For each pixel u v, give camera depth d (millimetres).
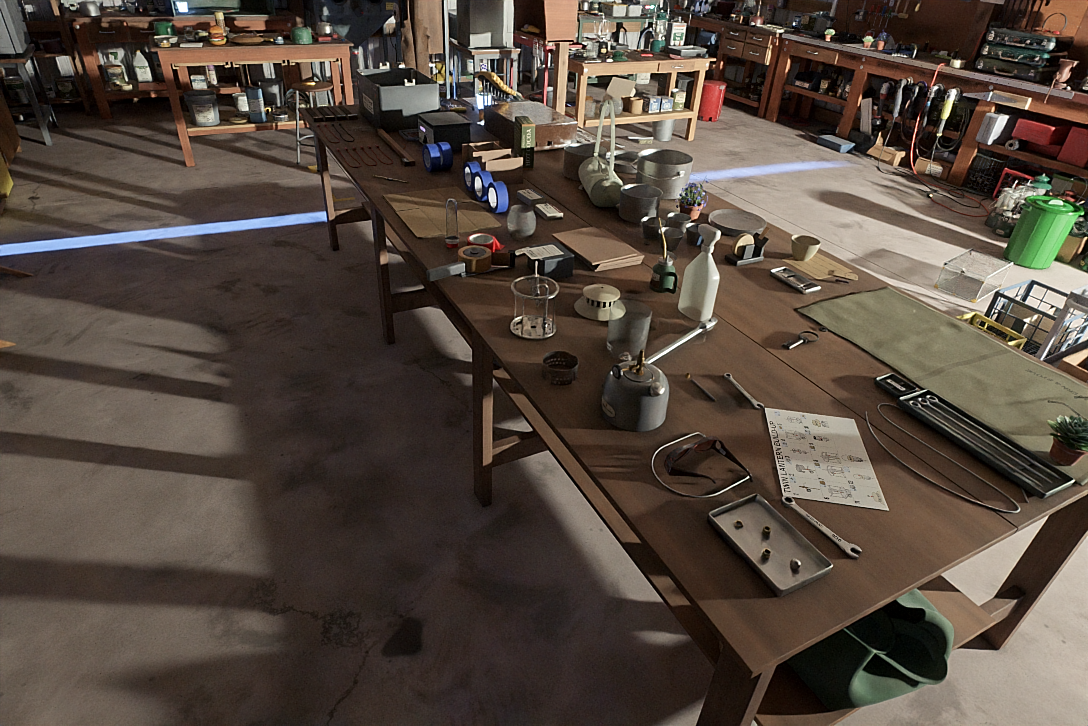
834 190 5707
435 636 1993
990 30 5478
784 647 1065
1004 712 1881
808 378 1718
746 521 1285
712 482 1376
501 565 2224
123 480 2465
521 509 2440
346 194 5060
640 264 2250
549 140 3282
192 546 2228
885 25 6825
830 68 7616
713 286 1881
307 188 5128
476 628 2022
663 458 1431
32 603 2020
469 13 5985
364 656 1929
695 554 1215
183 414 2799
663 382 1491
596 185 2614
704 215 2667
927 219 5217
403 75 3769
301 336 3353
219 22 5226
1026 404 1665
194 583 2107
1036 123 5332
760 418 1566
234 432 2719
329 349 3266
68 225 4341
